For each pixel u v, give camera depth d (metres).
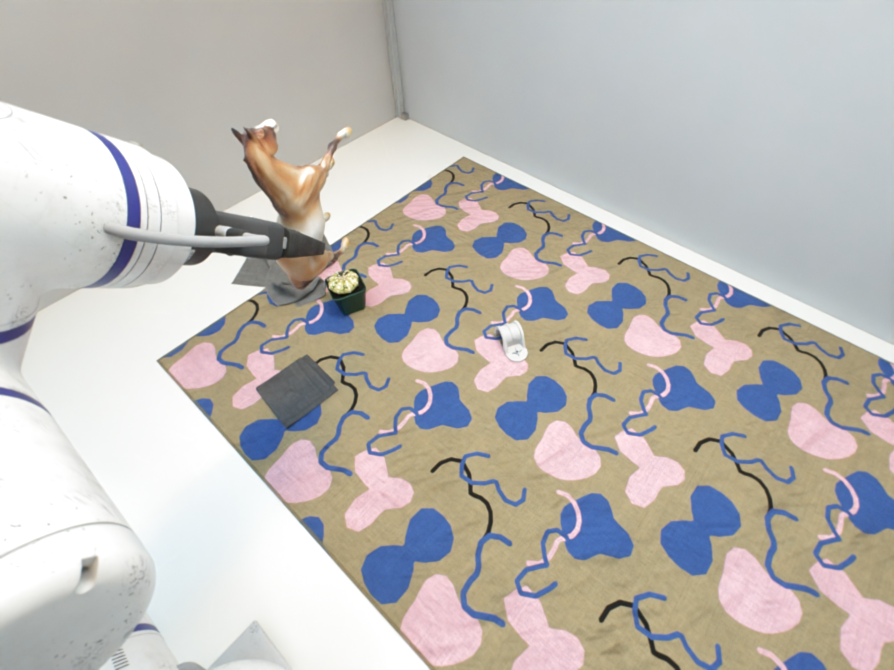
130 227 0.256
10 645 0.154
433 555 0.639
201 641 0.579
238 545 0.648
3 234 0.209
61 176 0.226
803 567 0.629
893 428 0.756
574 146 1.055
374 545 0.647
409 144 1.295
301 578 0.623
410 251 1.021
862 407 0.780
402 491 0.694
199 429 0.758
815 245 0.843
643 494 0.690
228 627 0.588
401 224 1.078
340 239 1.046
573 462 0.721
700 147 0.870
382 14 1.163
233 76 0.965
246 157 0.382
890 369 0.827
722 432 0.752
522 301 0.929
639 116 0.910
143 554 0.194
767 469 0.714
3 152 0.205
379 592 0.611
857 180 0.739
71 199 0.230
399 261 1.001
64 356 0.849
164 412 0.777
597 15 0.844
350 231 1.063
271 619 0.594
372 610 0.600
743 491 0.693
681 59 0.798
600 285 0.956
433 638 0.580
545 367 0.831
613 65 0.882
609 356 0.846
